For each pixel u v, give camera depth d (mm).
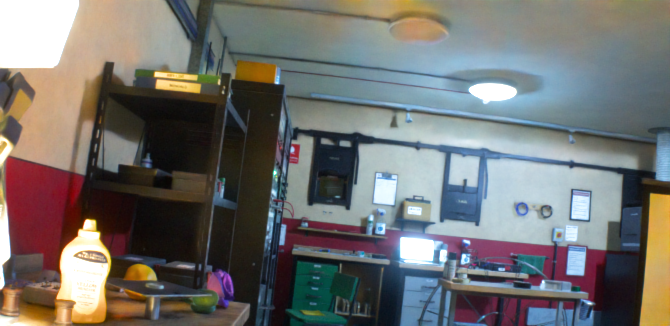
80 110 1706
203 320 1151
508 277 4744
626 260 4662
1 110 255
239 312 1320
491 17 2972
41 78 1418
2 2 209
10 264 1223
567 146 5409
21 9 203
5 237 323
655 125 4682
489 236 5288
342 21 3339
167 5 2490
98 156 1904
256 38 3834
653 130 4859
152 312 1073
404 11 3067
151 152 2468
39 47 212
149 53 2333
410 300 4697
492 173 5368
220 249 2415
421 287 4712
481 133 5418
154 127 2440
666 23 2618
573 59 3405
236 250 2415
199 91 1884
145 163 2336
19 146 1343
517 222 5307
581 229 5300
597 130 5201
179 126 2440
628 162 5392
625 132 5122
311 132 5365
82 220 1792
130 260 1890
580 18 2780
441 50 3624
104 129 1933
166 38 2552
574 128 5202
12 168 1318
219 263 2407
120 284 1050
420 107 5214
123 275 1872
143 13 2180
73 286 919
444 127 5423
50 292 1004
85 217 1838
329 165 5352
